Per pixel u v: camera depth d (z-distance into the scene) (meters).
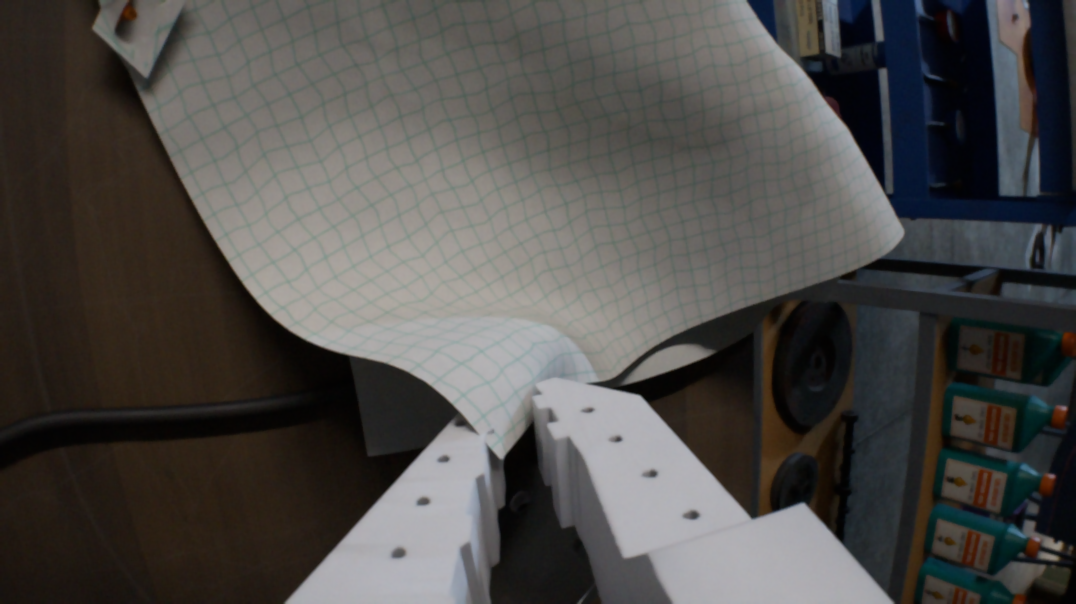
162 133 0.102
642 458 0.082
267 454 0.125
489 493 0.087
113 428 0.105
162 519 0.112
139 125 0.101
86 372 0.101
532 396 0.103
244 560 0.123
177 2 0.093
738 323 0.202
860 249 0.177
